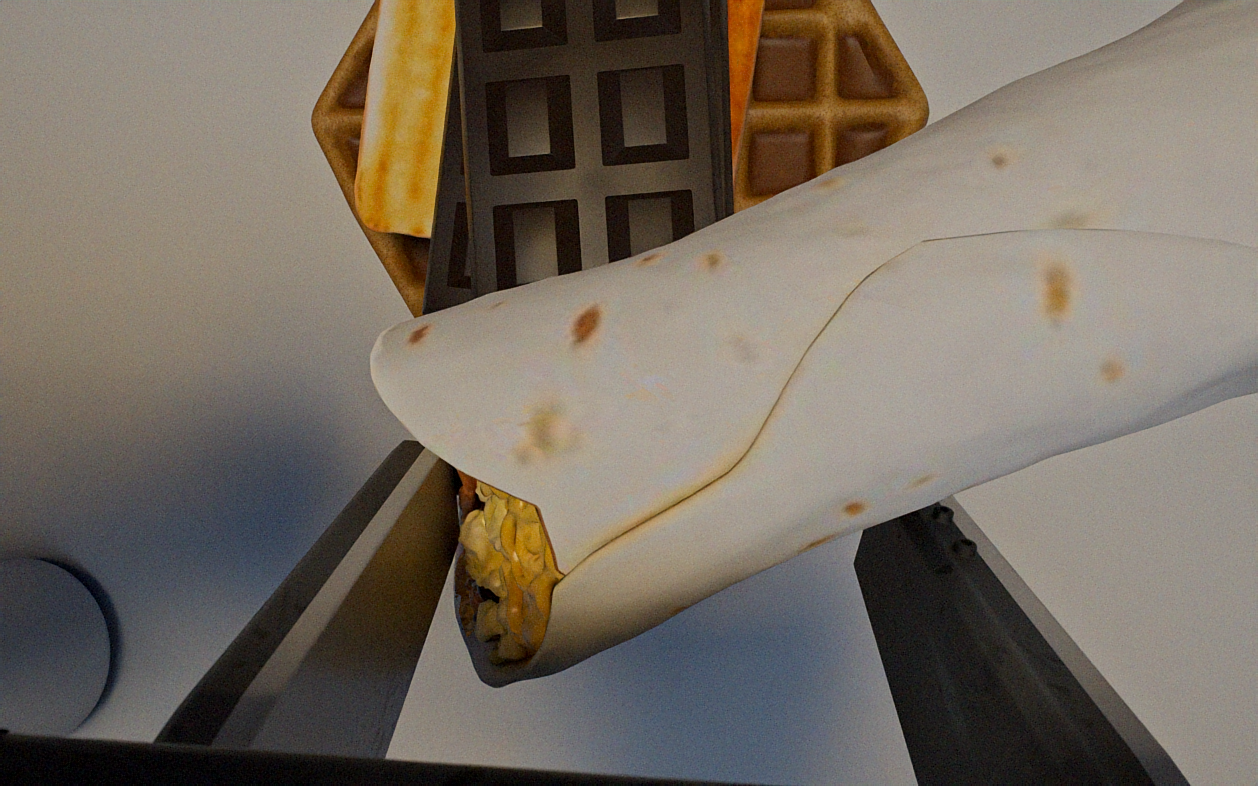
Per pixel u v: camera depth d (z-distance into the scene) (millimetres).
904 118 191
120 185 232
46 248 235
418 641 92
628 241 154
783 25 196
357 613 70
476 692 219
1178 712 199
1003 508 204
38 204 235
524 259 155
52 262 235
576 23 158
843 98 194
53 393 234
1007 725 63
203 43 230
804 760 209
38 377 235
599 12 157
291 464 226
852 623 208
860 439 68
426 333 81
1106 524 201
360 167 182
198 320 229
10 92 237
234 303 228
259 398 227
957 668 73
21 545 235
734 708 211
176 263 230
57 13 235
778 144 200
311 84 226
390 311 223
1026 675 63
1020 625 69
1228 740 197
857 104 192
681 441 69
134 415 231
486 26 159
